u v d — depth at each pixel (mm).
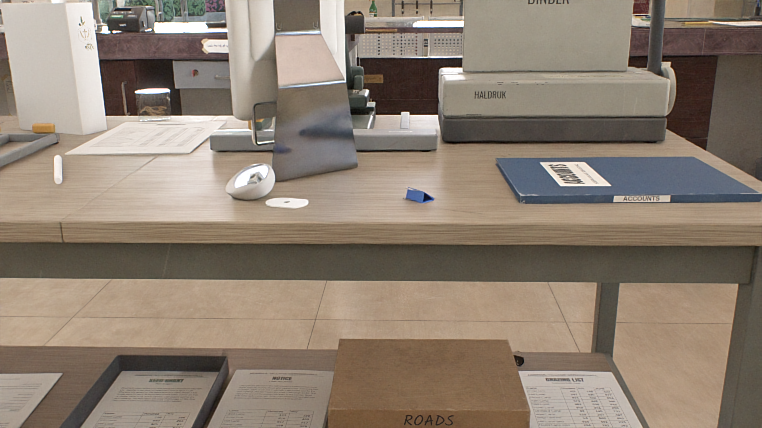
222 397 1397
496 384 1280
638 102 1225
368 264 904
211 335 2254
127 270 922
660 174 1008
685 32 2819
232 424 1309
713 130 3531
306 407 1359
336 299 2504
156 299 2521
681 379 1972
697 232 833
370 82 3532
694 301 2456
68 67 1347
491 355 1381
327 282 2650
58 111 1389
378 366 1346
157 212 894
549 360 1564
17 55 1392
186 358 1521
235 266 913
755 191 915
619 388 1424
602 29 1307
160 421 1348
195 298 2526
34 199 957
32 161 1171
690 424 1770
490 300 2482
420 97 3549
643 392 1911
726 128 3525
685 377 1982
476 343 1428
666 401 1869
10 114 3668
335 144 1064
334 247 900
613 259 888
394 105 3562
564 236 842
